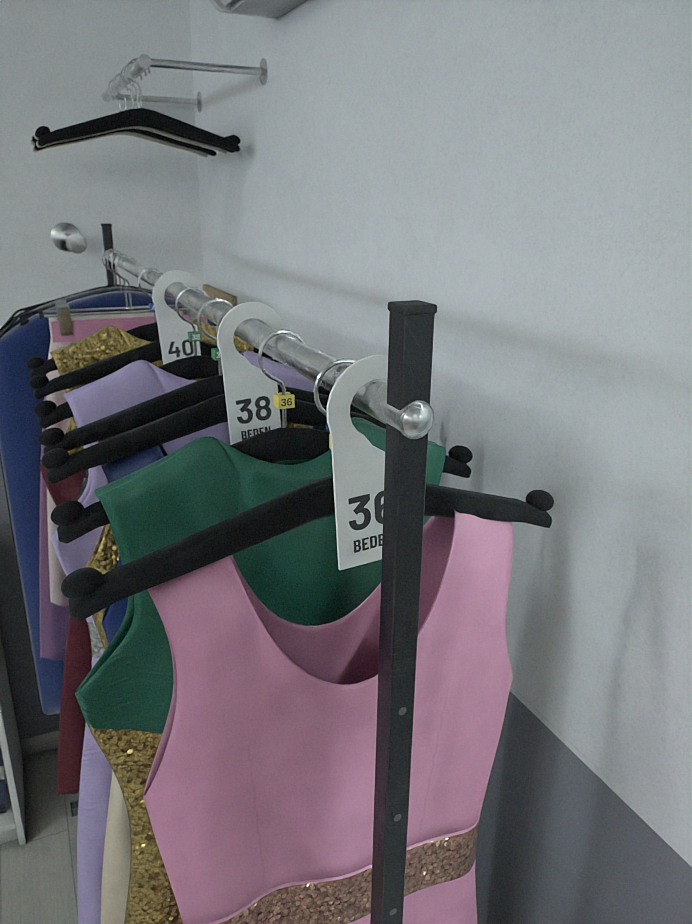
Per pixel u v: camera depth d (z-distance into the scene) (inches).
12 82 74.40
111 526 26.15
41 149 68.01
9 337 60.02
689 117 24.36
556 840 36.79
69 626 53.50
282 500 21.68
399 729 20.85
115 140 79.90
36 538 65.78
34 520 65.17
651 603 28.79
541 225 31.77
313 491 21.93
